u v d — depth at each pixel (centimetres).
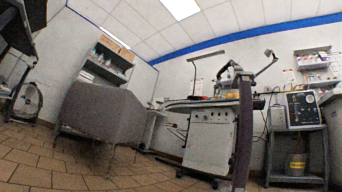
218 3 162.7
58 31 140.1
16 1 22.0
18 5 23.5
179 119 223.9
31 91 95.1
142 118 126.0
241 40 195.6
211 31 230.7
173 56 323.2
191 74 251.7
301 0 79.1
